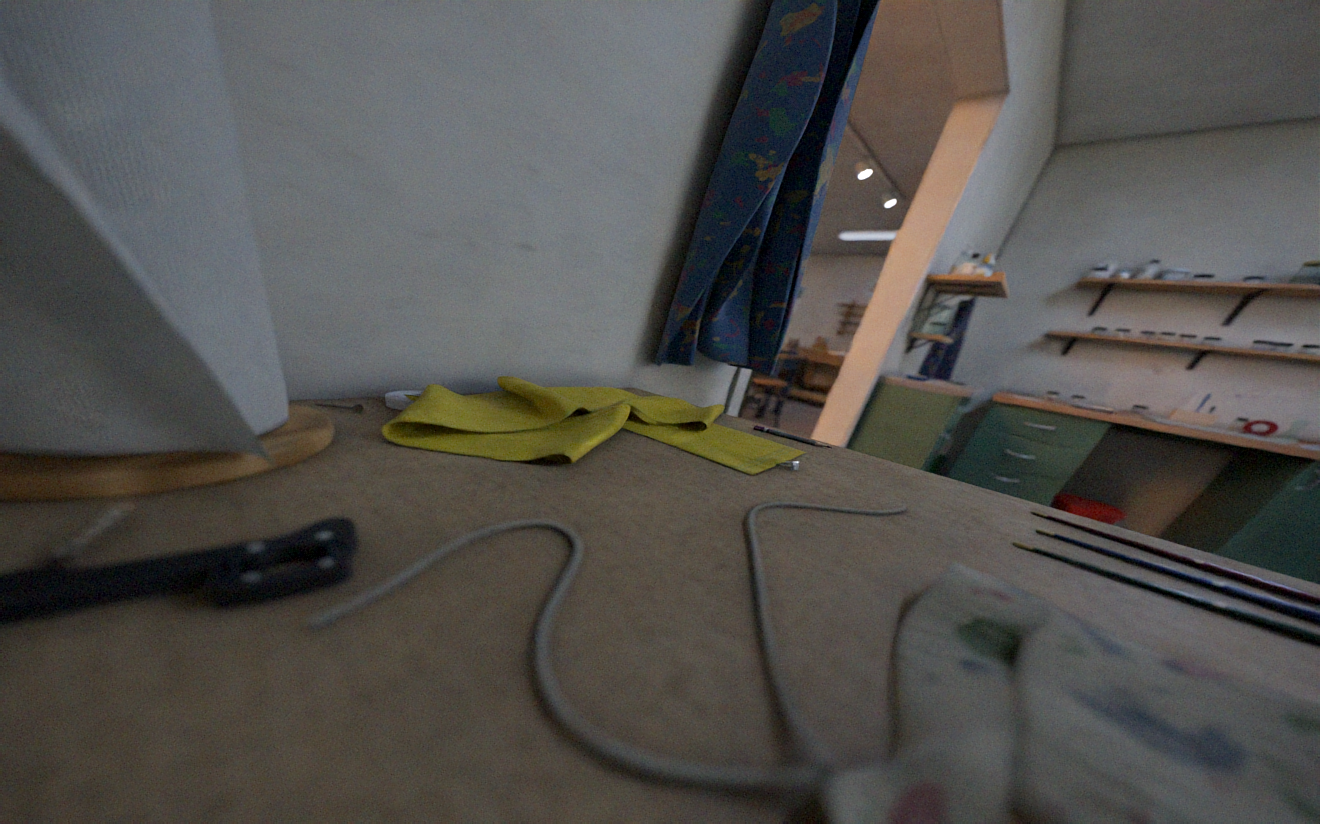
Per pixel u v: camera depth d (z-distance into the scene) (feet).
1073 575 0.807
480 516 0.715
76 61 0.478
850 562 0.737
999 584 0.633
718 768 0.361
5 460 0.600
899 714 0.433
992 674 0.473
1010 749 0.370
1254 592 0.844
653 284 1.992
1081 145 6.712
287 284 1.085
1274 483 5.187
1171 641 0.639
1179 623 0.692
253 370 0.756
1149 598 0.760
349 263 1.154
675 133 1.697
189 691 0.363
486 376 1.600
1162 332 6.295
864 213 11.729
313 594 0.491
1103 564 0.874
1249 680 0.574
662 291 2.056
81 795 0.285
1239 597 0.808
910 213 4.850
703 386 2.713
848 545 0.799
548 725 0.378
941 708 0.423
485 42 1.143
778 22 1.630
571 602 0.539
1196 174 6.053
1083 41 4.675
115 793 0.289
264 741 0.333
